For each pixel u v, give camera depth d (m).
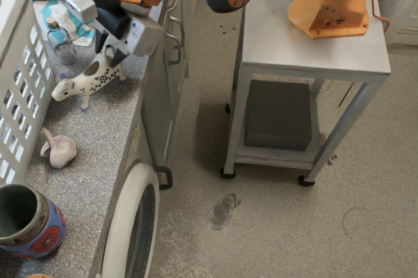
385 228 1.516
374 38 0.979
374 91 0.990
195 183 1.589
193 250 1.447
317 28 0.974
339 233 1.499
